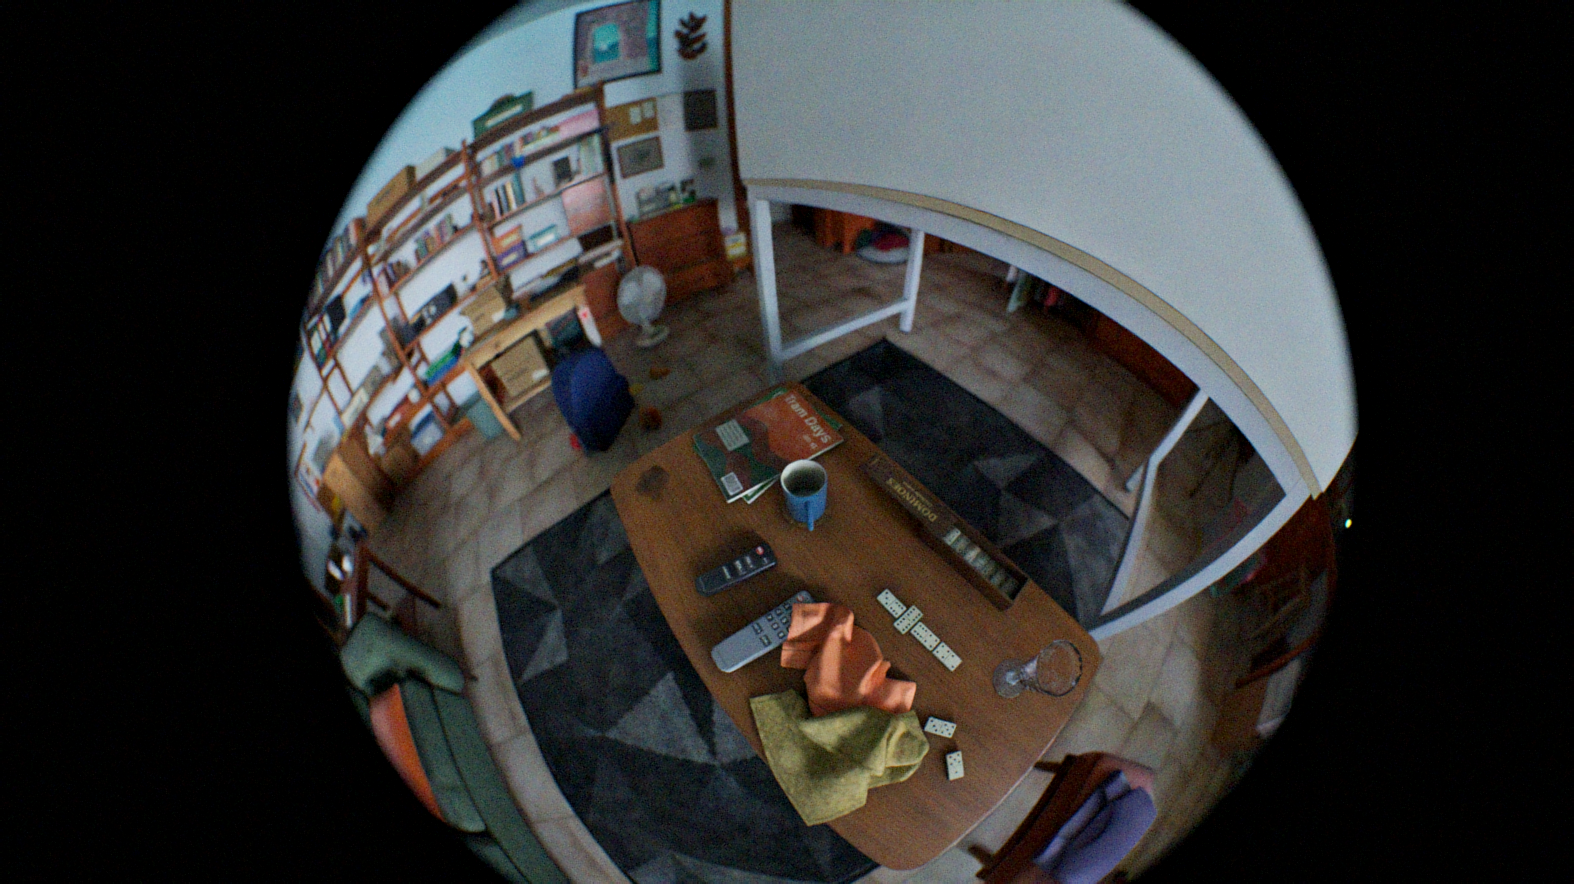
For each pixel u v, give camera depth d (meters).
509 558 0.905
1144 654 0.634
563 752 0.485
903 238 2.484
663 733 0.615
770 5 0.271
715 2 0.672
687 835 0.393
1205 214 0.122
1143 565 0.863
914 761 0.314
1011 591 0.487
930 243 2.812
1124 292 0.295
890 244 2.453
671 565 0.551
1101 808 0.190
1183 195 0.136
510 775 0.324
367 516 0.626
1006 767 0.297
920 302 2.143
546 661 0.684
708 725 0.650
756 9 0.294
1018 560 0.953
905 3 0.170
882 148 0.448
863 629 0.481
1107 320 1.692
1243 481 0.886
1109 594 0.635
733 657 0.434
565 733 0.535
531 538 0.979
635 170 1.504
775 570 0.552
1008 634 0.455
